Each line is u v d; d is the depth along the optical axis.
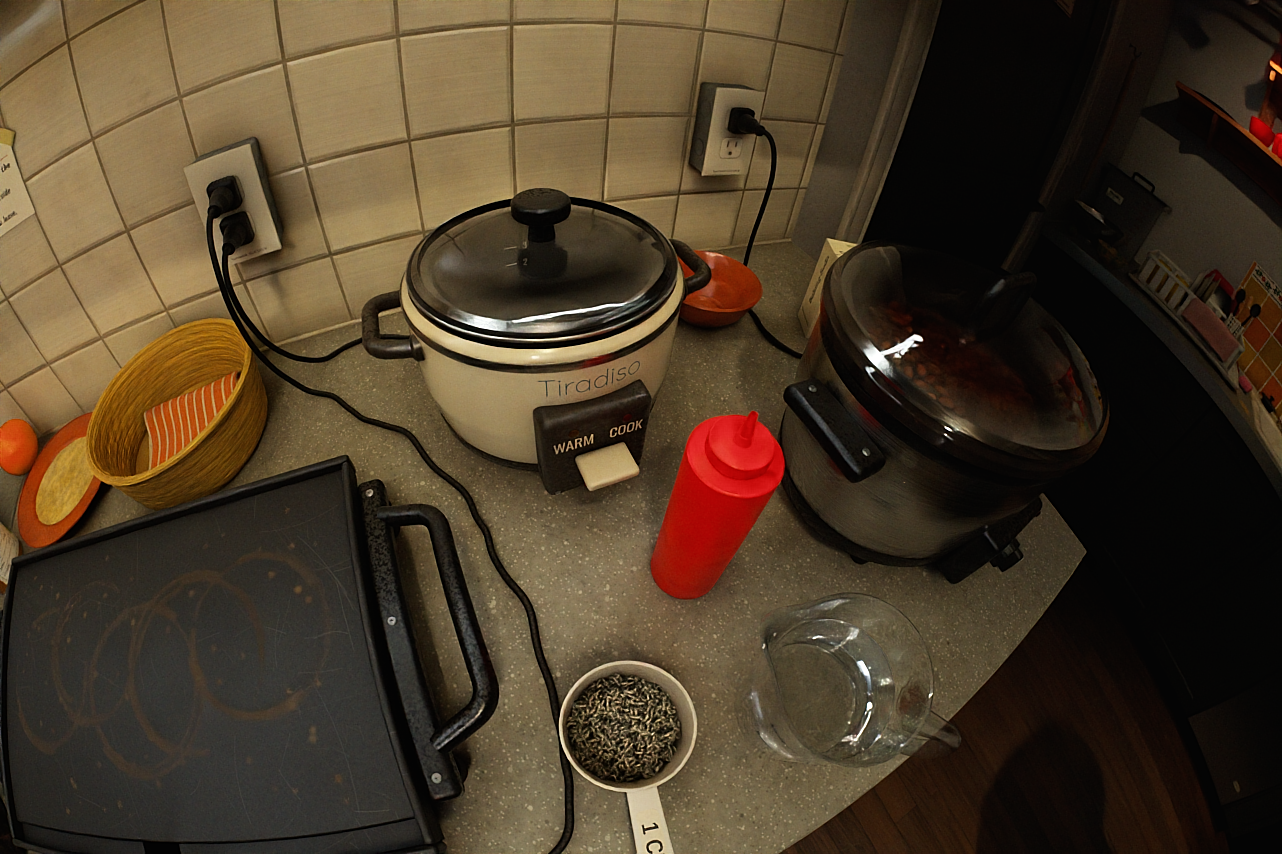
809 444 0.343
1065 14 0.557
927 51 0.546
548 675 0.300
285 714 0.215
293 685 0.228
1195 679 0.731
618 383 0.335
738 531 0.266
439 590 0.338
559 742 0.270
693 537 0.278
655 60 0.455
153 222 0.319
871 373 0.259
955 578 0.335
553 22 0.383
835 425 0.283
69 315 0.305
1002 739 0.930
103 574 0.234
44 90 0.149
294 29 0.279
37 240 0.231
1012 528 0.304
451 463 0.417
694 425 0.471
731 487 0.238
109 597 0.224
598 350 0.304
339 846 0.172
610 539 0.383
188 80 0.253
